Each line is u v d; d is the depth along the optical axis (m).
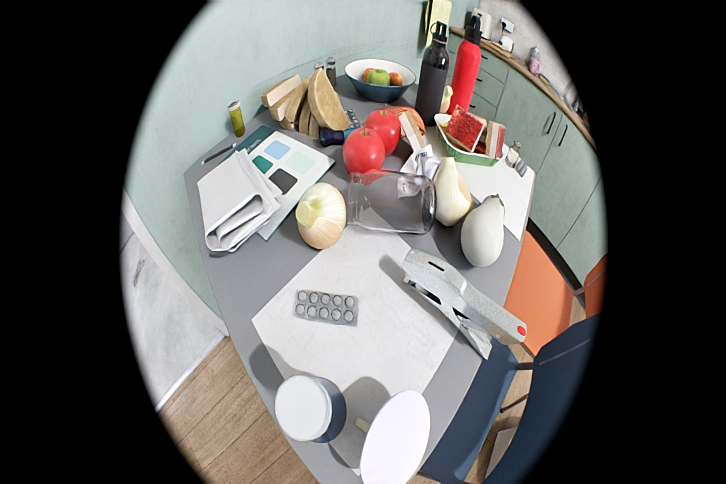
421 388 0.245
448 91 0.507
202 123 0.435
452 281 0.240
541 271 0.679
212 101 0.428
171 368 0.768
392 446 0.167
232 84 0.452
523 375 0.882
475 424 0.440
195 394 0.744
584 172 0.743
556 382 0.291
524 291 0.635
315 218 0.275
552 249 1.237
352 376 0.250
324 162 0.430
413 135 0.394
